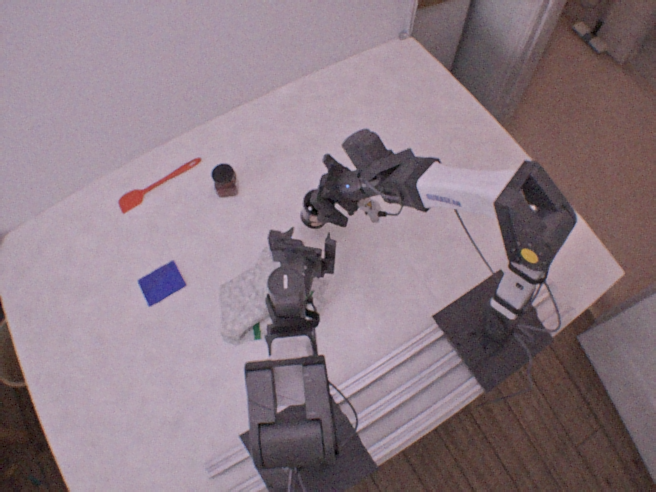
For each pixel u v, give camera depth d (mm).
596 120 2308
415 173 734
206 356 955
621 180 2147
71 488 821
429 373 922
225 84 1138
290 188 1126
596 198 2097
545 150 2207
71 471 837
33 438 1596
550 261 591
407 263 1049
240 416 905
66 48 789
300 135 1192
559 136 2248
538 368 1760
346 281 1029
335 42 1231
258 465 480
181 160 1158
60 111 899
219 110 1203
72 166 1046
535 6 1312
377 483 1583
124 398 911
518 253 628
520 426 1664
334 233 1077
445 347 969
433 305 1008
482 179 640
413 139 1192
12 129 849
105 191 1120
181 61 997
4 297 994
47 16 708
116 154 1108
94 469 843
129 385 923
